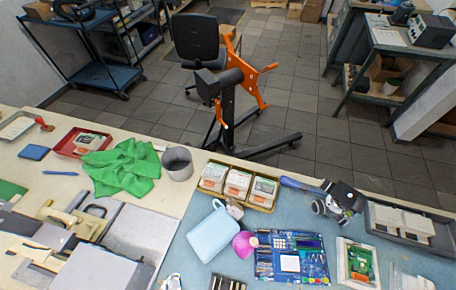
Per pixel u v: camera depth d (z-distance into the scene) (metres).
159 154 0.733
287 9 4.012
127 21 2.319
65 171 0.685
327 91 2.414
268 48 3.038
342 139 1.957
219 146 1.886
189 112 2.162
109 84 2.220
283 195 0.639
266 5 4.012
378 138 1.970
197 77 1.090
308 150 1.870
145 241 0.541
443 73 1.534
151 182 0.647
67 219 0.463
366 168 1.757
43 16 1.718
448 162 1.807
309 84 2.496
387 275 0.510
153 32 2.842
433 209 0.619
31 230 0.402
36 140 0.765
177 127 2.027
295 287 0.493
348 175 1.712
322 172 1.727
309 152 1.856
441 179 1.700
